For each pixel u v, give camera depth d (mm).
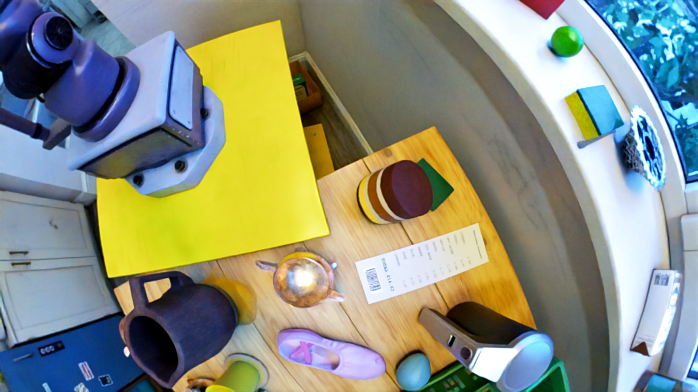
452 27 277
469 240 405
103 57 149
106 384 505
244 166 381
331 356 358
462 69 318
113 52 1227
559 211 275
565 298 313
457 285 393
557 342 362
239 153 384
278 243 367
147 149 256
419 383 309
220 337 276
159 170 327
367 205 341
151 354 211
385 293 385
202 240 360
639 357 149
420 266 394
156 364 201
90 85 144
